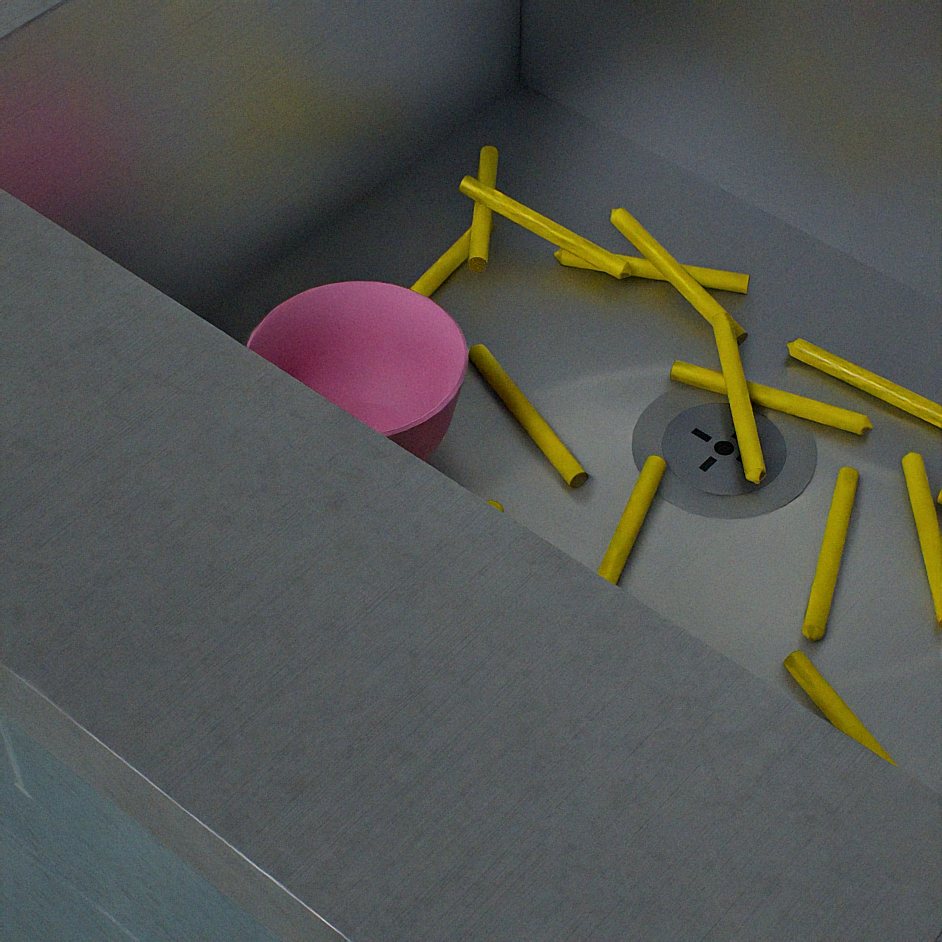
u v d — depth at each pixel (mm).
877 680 804
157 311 655
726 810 532
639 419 895
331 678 560
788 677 805
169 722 551
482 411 900
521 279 956
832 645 816
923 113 884
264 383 634
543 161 1012
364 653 566
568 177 1004
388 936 508
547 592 580
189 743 546
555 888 517
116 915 696
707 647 567
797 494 866
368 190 993
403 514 599
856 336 931
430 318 869
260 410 627
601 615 574
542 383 912
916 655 812
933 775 775
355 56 929
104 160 830
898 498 867
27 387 633
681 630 571
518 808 533
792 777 539
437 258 966
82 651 566
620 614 575
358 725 550
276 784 538
